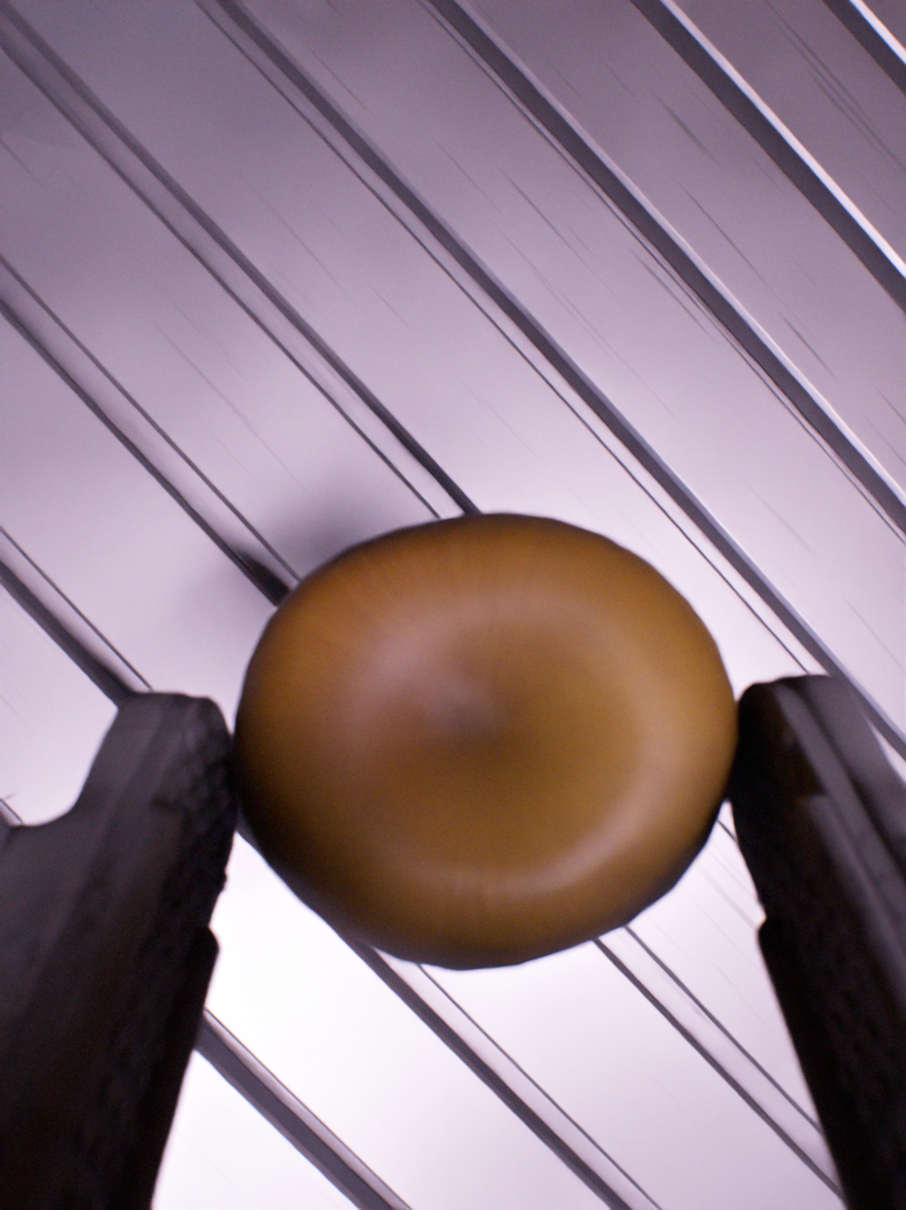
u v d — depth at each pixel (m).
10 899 0.073
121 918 0.073
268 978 0.219
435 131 0.226
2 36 0.227
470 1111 0.223
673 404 0.232
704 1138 0.229
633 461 0.243
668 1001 0.241
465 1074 0.223
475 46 0.238
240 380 0.220
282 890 0.219
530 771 0.093
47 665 0.214
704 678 0.093
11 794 0.213
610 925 0.094
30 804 0.213
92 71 0.218
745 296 0.234
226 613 0.219
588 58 0.231
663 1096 0.228
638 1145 0.228
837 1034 0.078
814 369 0.236
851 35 0.239
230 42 0.221
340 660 0.093
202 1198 0.216
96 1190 0.069
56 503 0.215
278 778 0.092
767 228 0.235
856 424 0.237
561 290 0.229
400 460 0.236
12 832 0.081
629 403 0.231
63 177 0.217
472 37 0.236
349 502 0.223
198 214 0.222
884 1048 0.070
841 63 0.239
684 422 0.232
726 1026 0.230
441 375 0.226
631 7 0.233
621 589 0.094
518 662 0.095
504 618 0.094
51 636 0.215
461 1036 0.235
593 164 0.237
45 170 0.216
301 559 0.221
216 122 0.221
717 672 0.095
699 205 0.233
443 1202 0.222
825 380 0.236
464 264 0.236
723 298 0.236
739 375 0.234
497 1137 0.224
